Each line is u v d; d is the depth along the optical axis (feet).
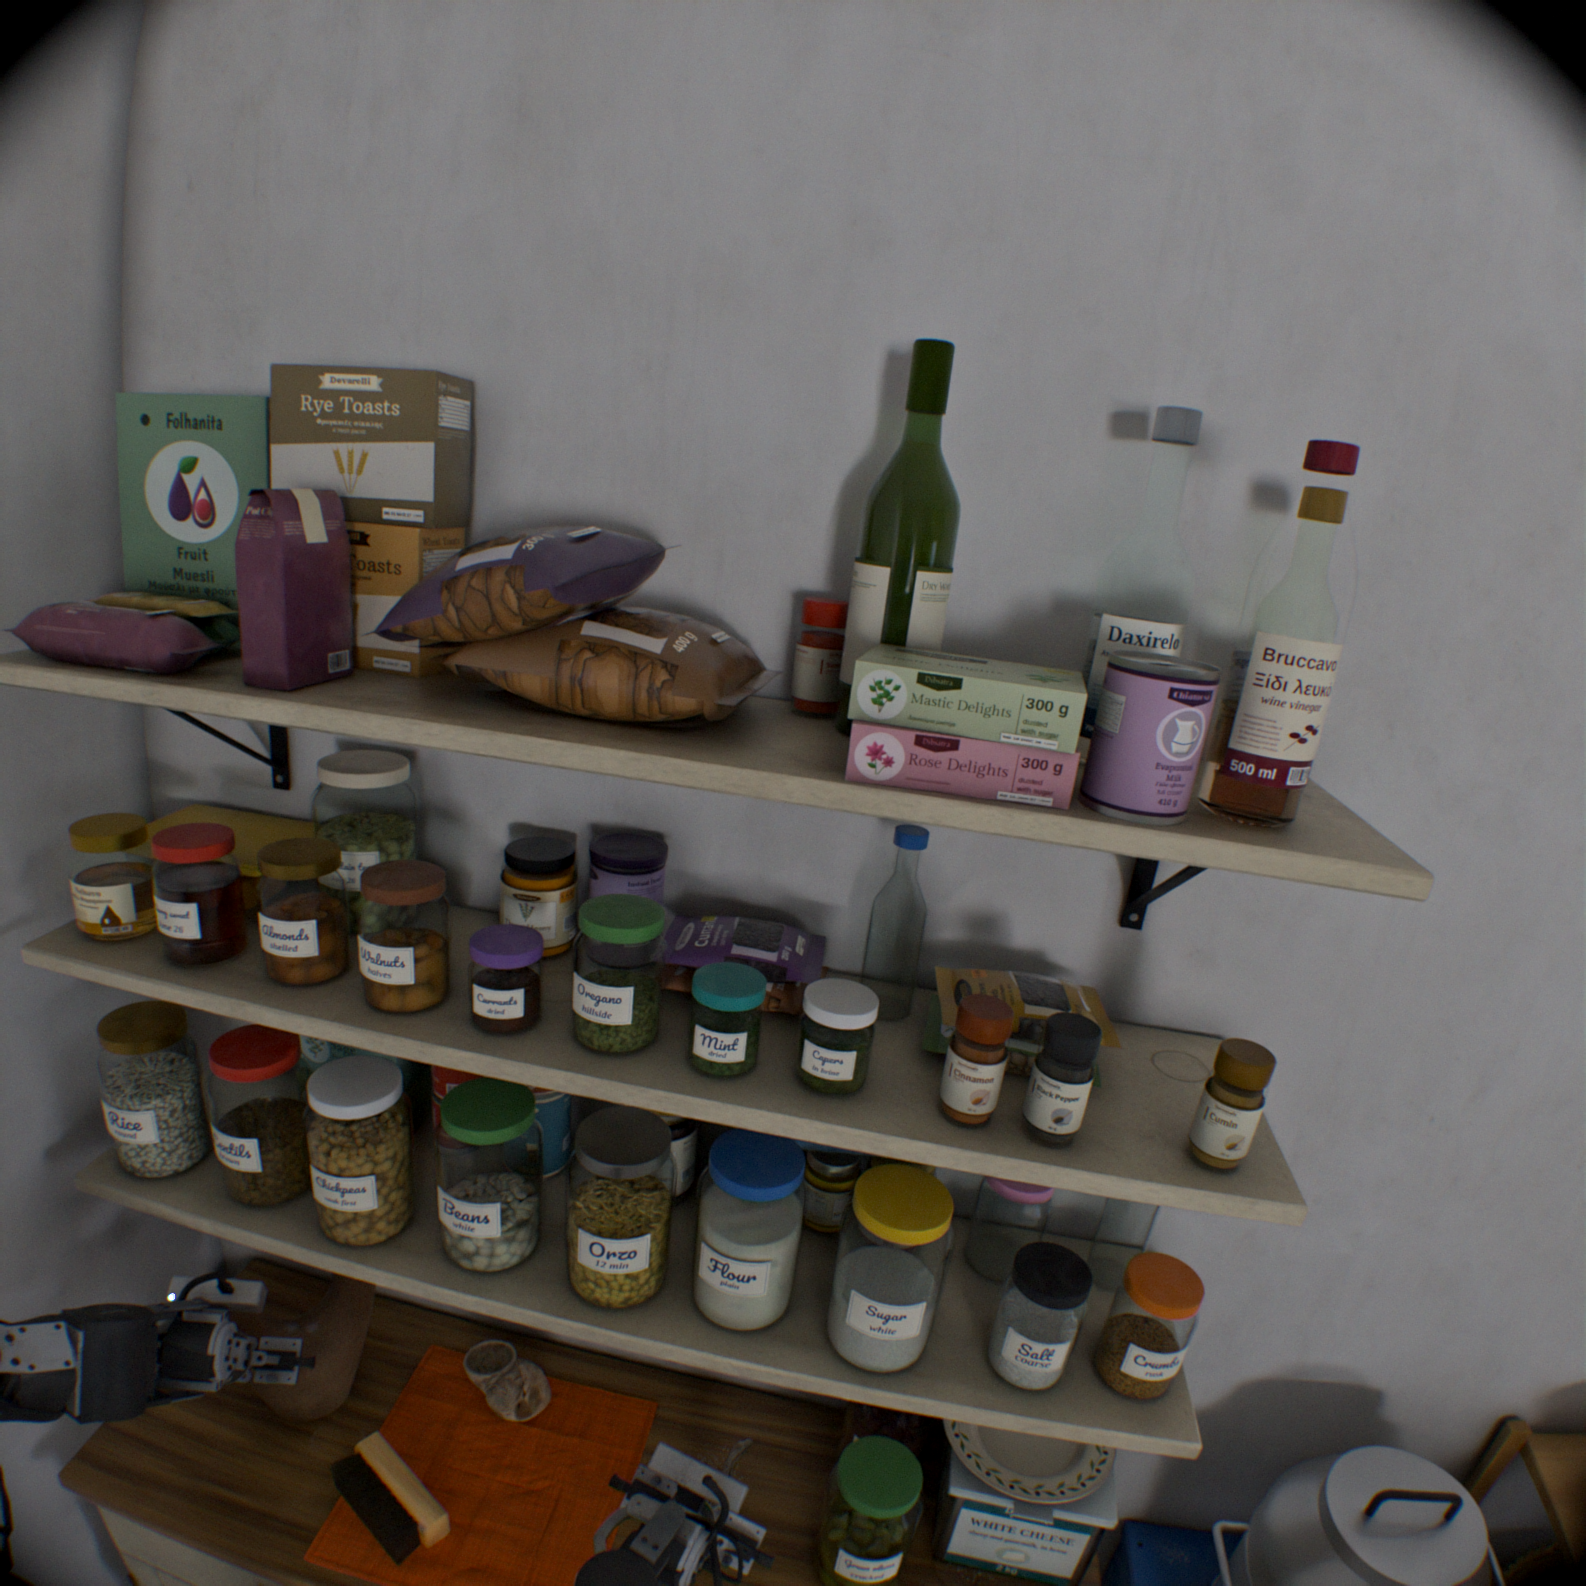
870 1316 2.552
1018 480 2.548
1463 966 2.746
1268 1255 3.180
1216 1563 3.495
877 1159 3.043
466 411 2.566
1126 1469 3.612
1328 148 2.148
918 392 2.215
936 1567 3.097
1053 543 2.584
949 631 2.707
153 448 2.572
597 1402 3.613
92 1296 3.309
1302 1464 3.079
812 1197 3.118
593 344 2.620
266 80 2.508
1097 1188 2.248
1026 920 2.943
